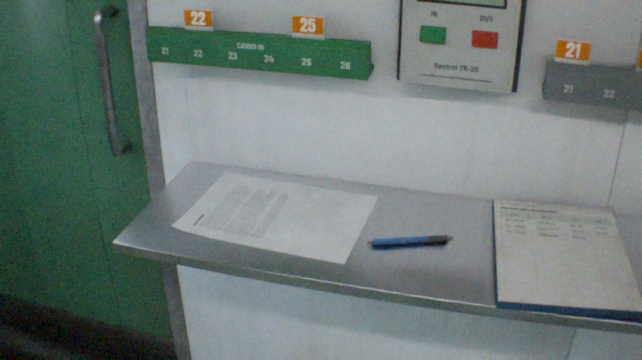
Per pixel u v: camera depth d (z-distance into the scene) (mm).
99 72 1333
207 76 1200
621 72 949
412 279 952
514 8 953
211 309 1457
